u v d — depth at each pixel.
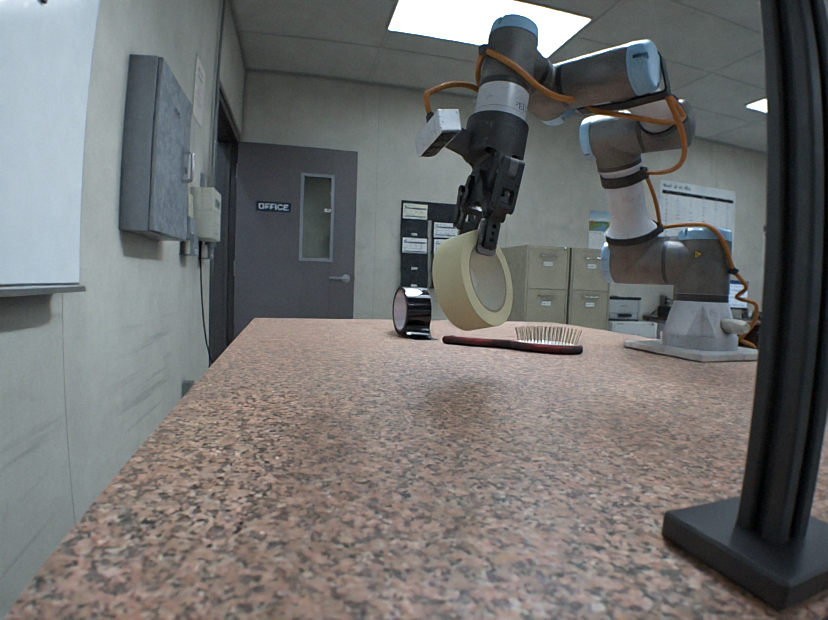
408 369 0.554
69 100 0.855
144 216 1.231
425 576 0.159
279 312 3.597
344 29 3.010
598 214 4.481
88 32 0.896
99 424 1.105
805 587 0.132
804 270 0.149
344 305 3.716
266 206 3.518
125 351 1.296
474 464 0.266
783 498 0.153
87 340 1.040
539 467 0.264
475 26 2.903
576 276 3.717
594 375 0.557
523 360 0.655
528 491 0.231
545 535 0.189
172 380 1.821
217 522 0.188
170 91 1.312
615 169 0.759
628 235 0.807
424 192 4.047
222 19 2.374
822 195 0.147
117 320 1.231
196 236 1.945
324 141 3.811
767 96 0.161
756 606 0.136
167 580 0.146
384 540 0.182
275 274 3.570
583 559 0.170
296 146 3.544
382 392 0.433
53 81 0.782
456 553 0.174
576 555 0.173
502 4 2.634
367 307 3.992
